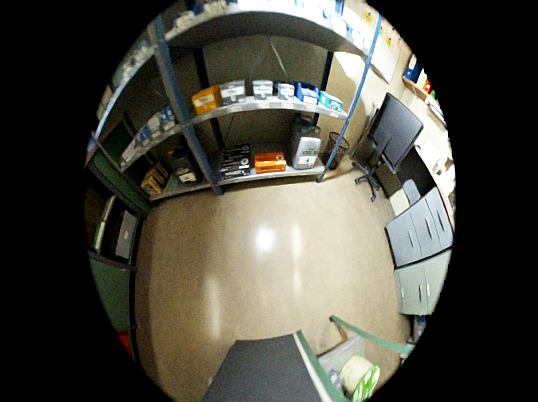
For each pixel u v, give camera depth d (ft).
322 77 1.663
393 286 1.323
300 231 2.354
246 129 2.742
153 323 0.842
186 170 1.901
